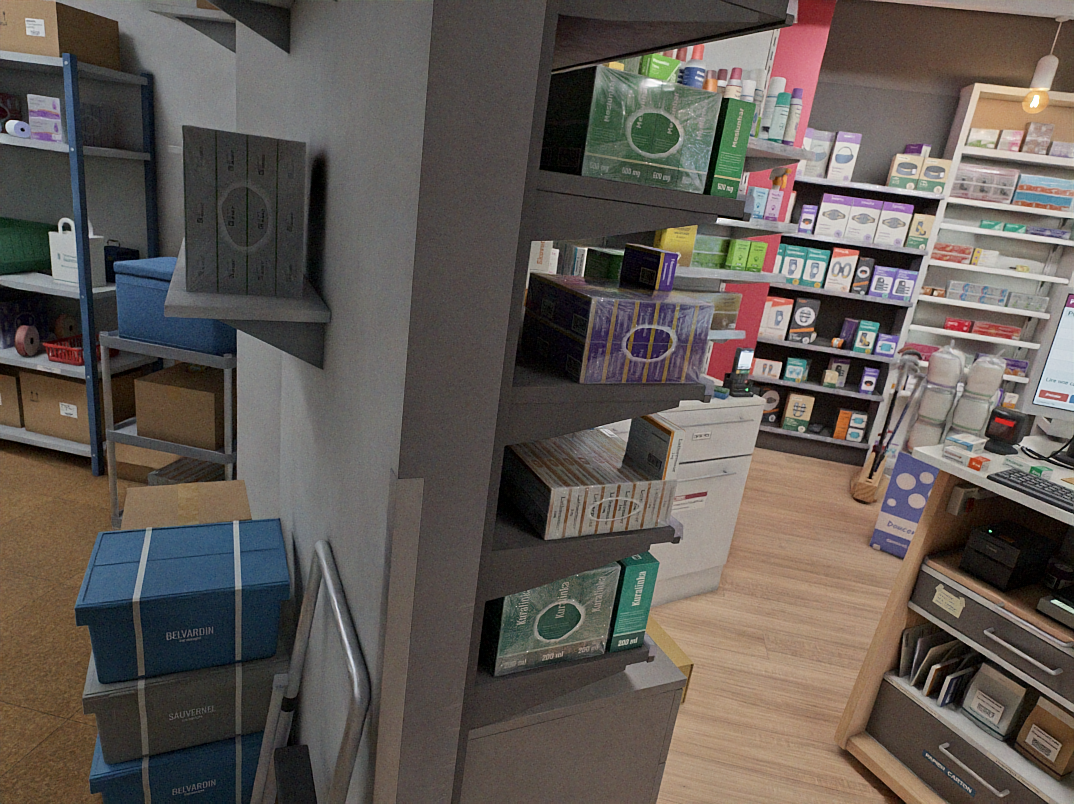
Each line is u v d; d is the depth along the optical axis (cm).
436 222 67.2
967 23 413.7
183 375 248.1
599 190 79.1
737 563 316.1
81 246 283.3
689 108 81.9
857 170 443.9
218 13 189.9
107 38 289.1
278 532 167.8
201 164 109.3
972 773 175.8
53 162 324.6
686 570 274.2
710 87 211.9
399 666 82.9
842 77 433.3
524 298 138.5
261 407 210.8
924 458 177.1
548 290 95.9
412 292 68.5
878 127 435.0
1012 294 434.6
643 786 121.8
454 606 83.6
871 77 430.5
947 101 424.4
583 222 79.8
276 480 212.6
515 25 64.2
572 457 103.9
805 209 431.2
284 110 179.7
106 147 303.3
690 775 194.3
